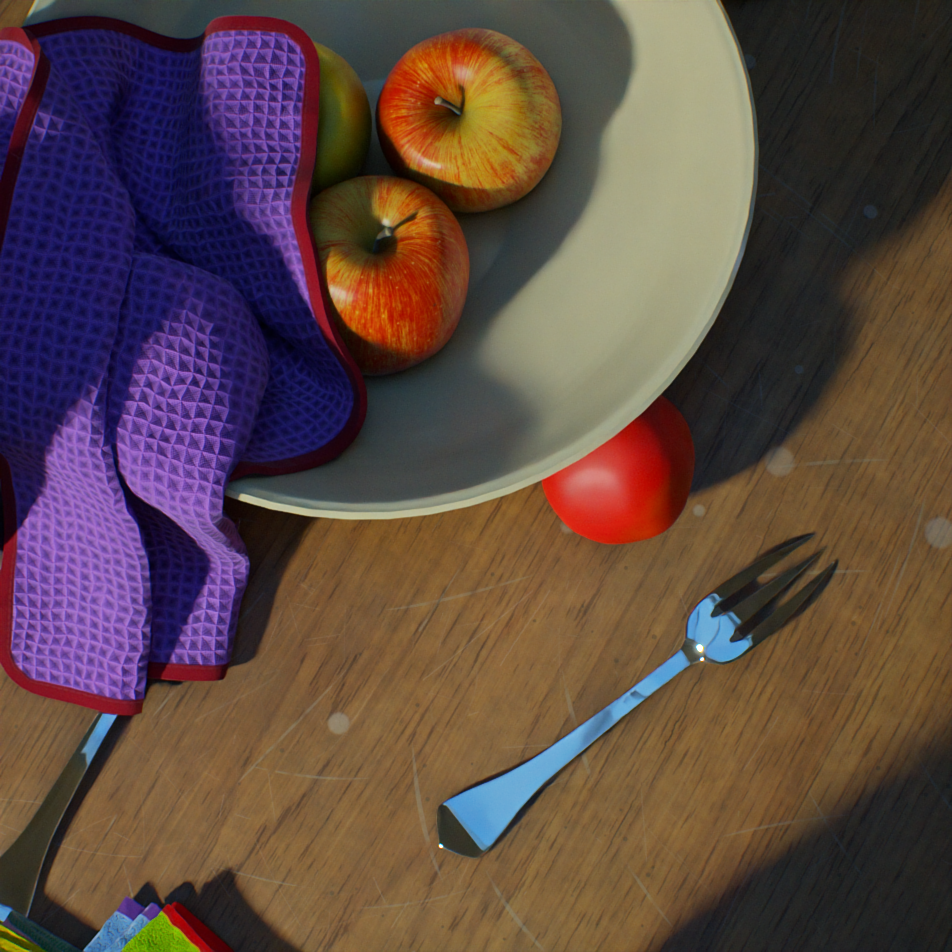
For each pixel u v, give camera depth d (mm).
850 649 772
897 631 774
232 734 763
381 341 726
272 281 723
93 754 752
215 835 754
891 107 820
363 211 726
